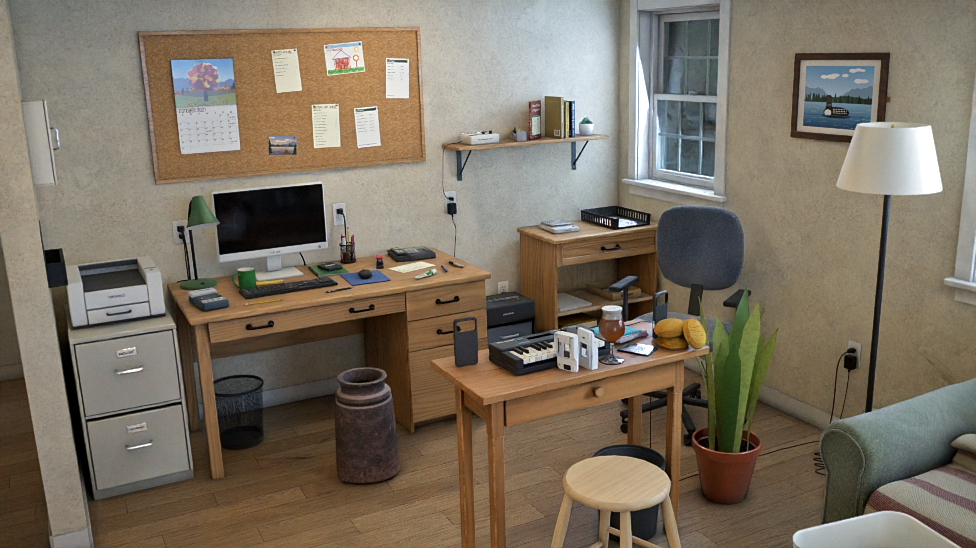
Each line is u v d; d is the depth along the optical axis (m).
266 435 4.237
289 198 4.212
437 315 4.121
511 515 3.443
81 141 3.918
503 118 4.884
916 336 3.609
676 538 2.719
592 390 2.933
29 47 3.744
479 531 3.334
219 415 4.046
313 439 4.179
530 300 4.737
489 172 4.914
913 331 3.619
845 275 3.896
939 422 2.807
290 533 3.354
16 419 4.500
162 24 3.972
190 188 4.182
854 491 2.712
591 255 4.783
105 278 3.777
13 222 2.927
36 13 3.729
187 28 4.025
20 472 3.908
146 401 3.630
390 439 3.735
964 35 3.239
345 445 3.694
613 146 5.268
